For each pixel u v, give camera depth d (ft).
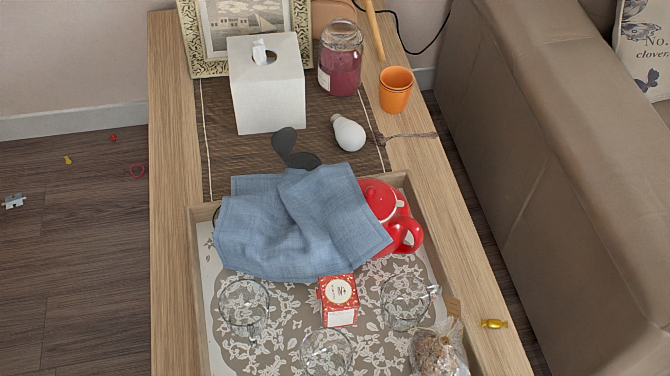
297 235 3.212
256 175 3.825
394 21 5.649
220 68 4.317
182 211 3.653
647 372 3.696
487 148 4.933
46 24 4.938
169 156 3.911
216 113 4.149
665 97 4.304
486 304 3.340
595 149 3.467
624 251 3.190
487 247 5.284
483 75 4.808
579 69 3.822
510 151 4.507
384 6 4.948
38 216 5.334
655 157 3.399
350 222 3.180
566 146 3.615
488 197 5.074
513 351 3.179
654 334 3.174
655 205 3.203
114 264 5.067
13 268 5.017
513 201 4.580
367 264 3.421
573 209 3.745
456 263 3.492
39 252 5.115
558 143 3.682
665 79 4.150
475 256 3.525
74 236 5.221
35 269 5.017
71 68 5.346
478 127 5.058
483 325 3.239
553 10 4.188
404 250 3.293
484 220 5.458
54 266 5.039
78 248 5.150
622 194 3.278
